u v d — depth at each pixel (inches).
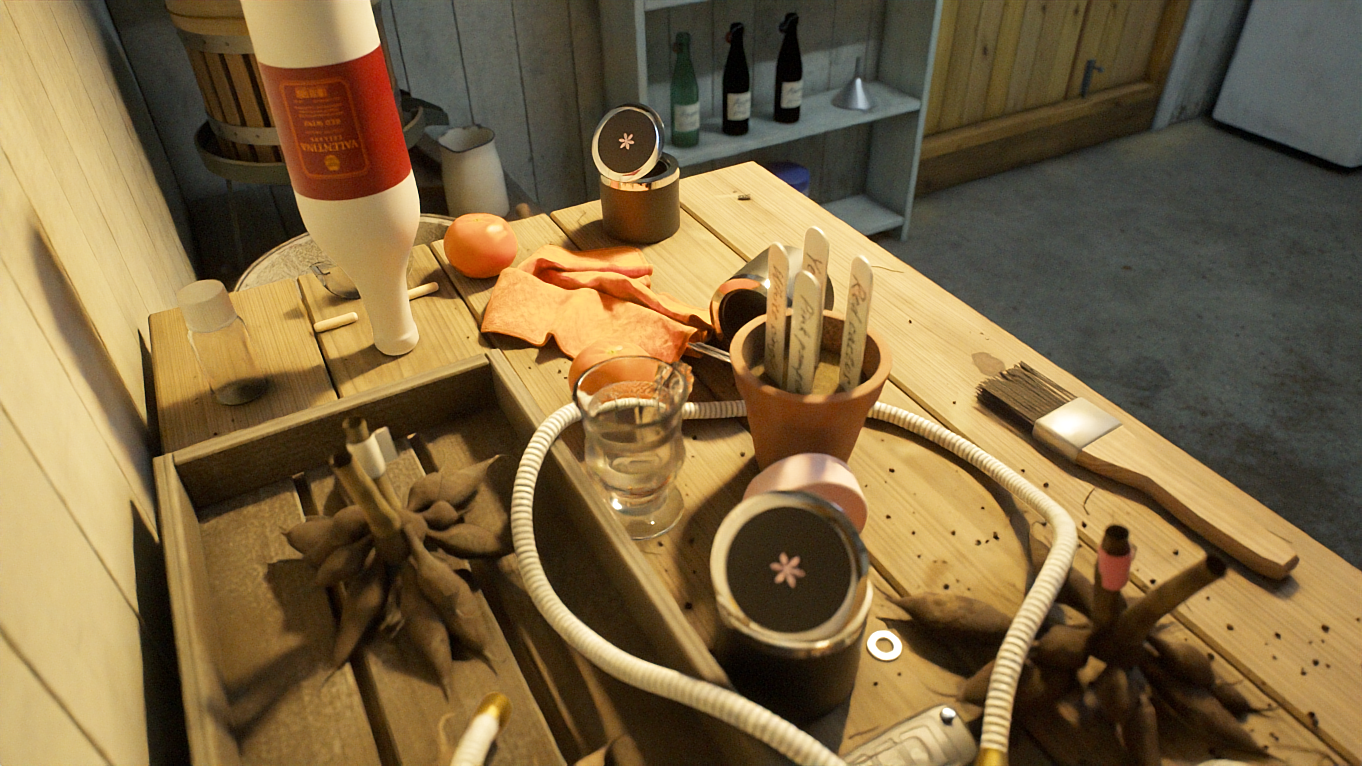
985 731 16.15
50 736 12.19
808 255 20.90
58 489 16.12
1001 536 21.25
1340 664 18.28
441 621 18.36
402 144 23.86
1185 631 19.00
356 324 29.00
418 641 18.15
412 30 69.83
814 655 16.05
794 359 20.33
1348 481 69.08
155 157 57.23
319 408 22.45
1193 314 87.94
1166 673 17.06
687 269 31.42
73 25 39.75
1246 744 16.69
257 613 19.33
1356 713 17.39
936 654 18.67
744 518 16.07
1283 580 20.04
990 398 24.95
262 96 49.36
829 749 17.03
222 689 17.31
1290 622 19.13
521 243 33.13
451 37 71.58
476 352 27.63
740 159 92.49
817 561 15.70
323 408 22.45
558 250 31.99
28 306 18.26
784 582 15.85
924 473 23.02
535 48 75.46
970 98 106.90
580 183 84.74
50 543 14.77
